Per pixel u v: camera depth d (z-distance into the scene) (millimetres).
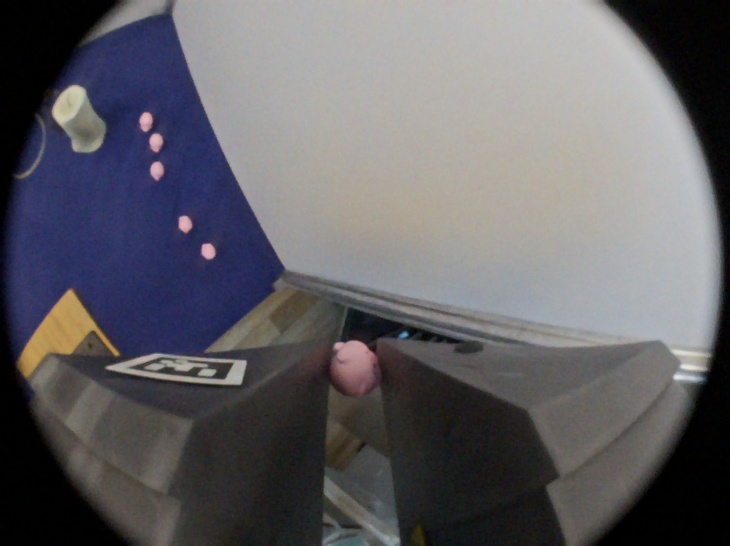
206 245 298
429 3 68
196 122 270
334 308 1638
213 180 311
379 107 133
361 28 98
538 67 63
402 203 172
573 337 123
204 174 299
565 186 90
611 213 77
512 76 75
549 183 96
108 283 209
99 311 198
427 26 80
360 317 1404
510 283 149
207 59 194
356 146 165
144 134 216
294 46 130
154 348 263
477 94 93
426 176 145
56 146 104
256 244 377
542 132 83
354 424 1442
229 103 227
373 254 232
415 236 184
